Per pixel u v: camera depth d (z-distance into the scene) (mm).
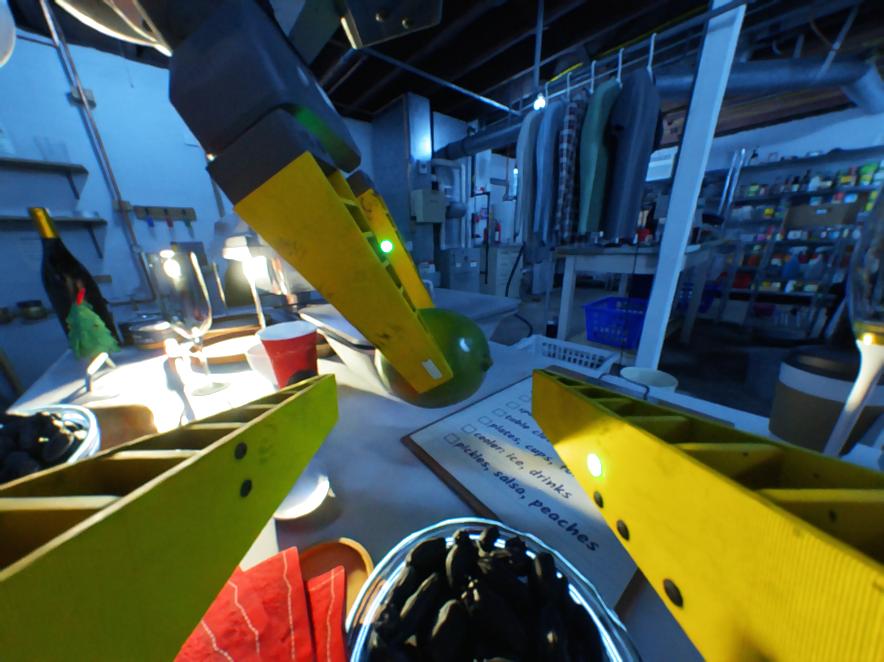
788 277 2590
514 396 411
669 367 2209
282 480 73
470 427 347
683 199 1390
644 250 1639
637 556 55
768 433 328
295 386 94
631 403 72
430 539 165
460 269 3461
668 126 3847
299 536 231
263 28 92
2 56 188
